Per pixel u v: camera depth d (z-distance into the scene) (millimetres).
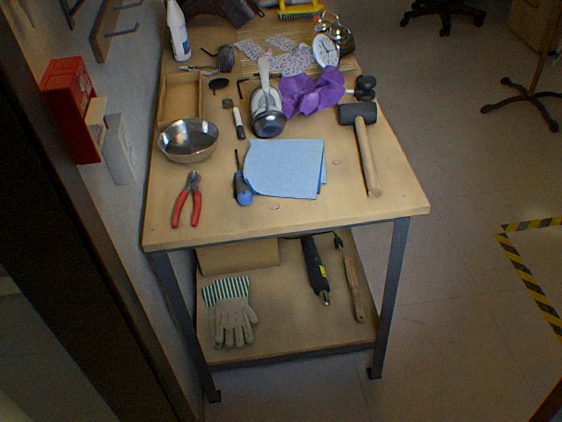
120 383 996
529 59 2938
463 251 1903
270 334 1414
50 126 608
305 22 1658
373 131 1175
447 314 1704
